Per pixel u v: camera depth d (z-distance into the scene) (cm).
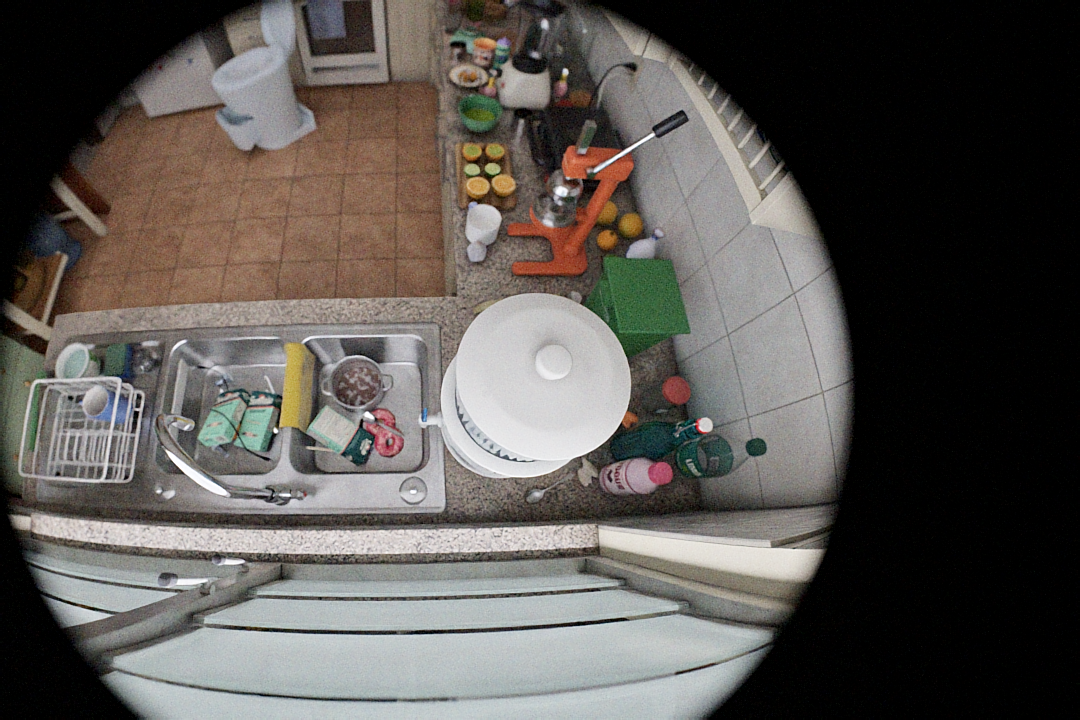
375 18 204.5
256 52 195.7
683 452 78.0
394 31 216.8
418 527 77.3
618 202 115.1
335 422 103.4
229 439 99.3
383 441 105.0
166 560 64.0
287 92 208.3
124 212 224.8
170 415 65.3
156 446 92.7
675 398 84.9
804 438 60.0
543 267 104.9
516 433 48.1
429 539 67.3
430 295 206.2
